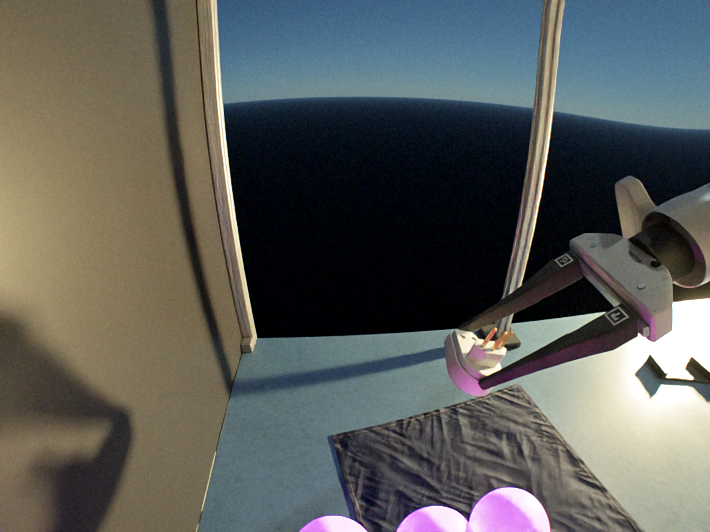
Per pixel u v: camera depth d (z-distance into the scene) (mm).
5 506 125
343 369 522
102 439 181
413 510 316
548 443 377
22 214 137
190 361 344
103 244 205
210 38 355
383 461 376
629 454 346
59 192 161
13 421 127
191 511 284
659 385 439
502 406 442
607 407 415
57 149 158
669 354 499
